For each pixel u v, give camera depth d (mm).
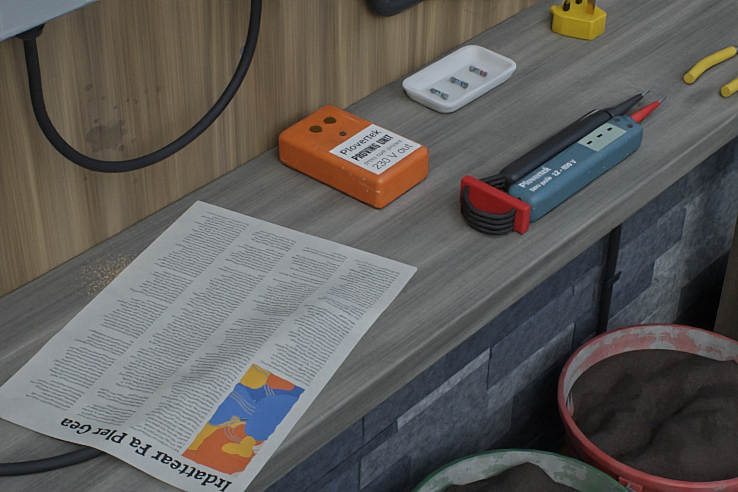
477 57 1419
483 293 1124
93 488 949
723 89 1369
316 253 1161
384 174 1199
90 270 1141
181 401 1004
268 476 984
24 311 1098
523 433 2061
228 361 1038
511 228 1183
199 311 1100
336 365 1051
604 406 1932
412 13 1372
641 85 1391
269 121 1276
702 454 1812
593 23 1452
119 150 1147
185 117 1190
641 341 1996
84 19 1060
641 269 2115
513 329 1887
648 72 1412
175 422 991
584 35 1461
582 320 2036
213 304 1107
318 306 1089
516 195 1192
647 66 1422
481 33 1474
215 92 1205
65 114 1086
